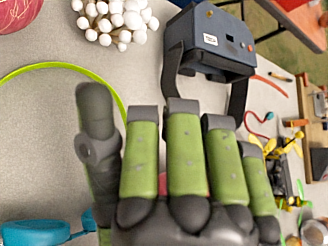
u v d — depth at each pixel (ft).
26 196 0.681
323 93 2.361
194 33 0.939
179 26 1.032
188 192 0.264
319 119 2.414
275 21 8.233
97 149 0.290
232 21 1.142
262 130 1.673
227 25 1.106
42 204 0.705
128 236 0.246
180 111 0.338
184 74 1.157
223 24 1.084
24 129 0.702
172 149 0.300
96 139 0.295
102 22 0.705
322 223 1.756
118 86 0.942
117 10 0.709
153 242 0.241
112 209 0.318
